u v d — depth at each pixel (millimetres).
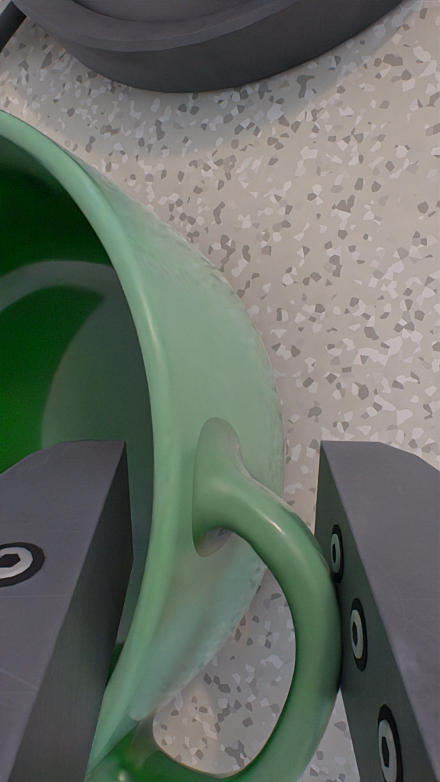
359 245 142
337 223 145
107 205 89
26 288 175
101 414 162
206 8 147
